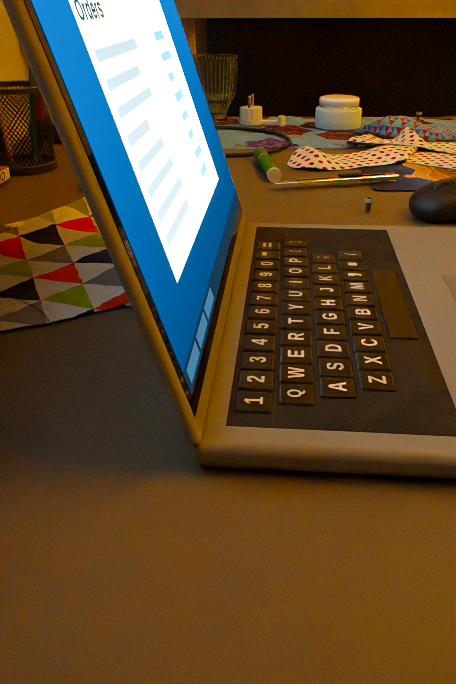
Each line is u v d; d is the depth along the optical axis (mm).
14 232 571
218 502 290
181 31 504
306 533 274
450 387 343
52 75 237
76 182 776
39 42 233
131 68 340
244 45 1976
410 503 289
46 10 245
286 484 301
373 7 1498
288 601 243
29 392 370
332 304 430
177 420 346
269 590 248
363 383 344
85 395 367
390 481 302
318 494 295
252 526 277
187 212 380
